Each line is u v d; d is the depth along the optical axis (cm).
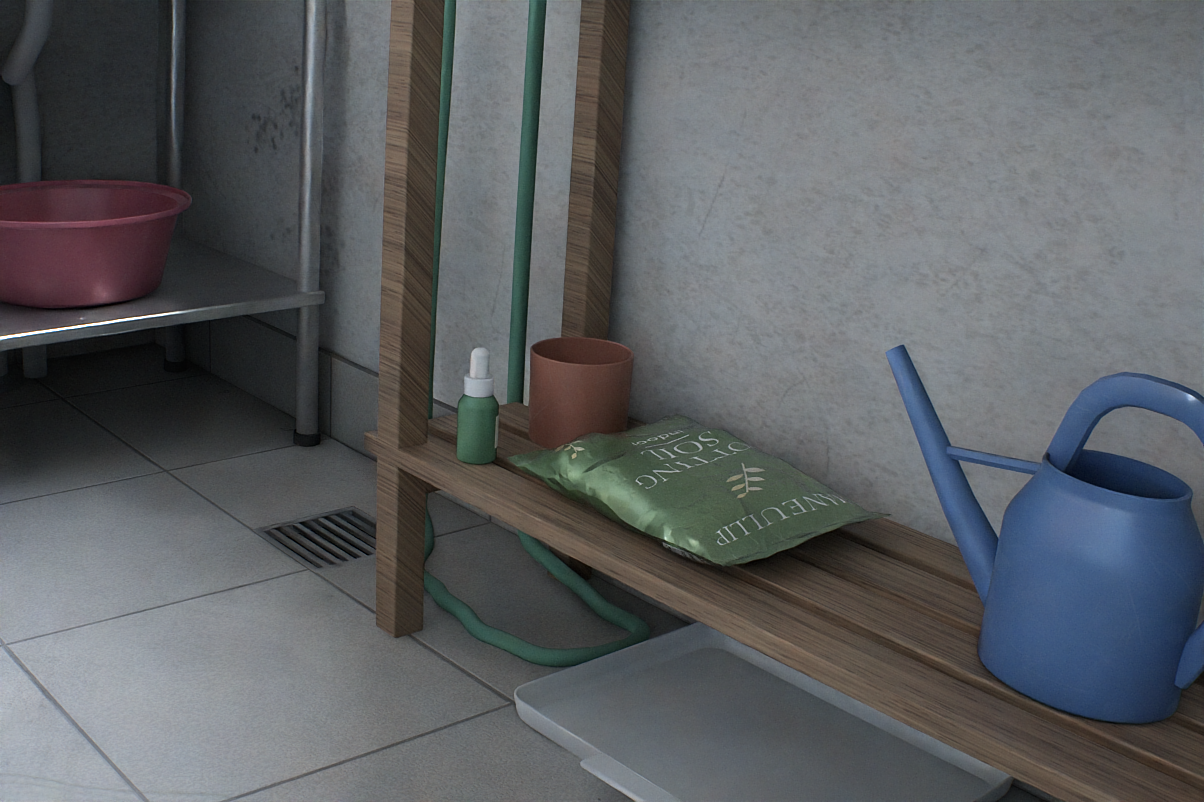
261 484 152.4
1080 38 90.7
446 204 145.3
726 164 116.4
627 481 102.6
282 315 173.6
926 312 104.0
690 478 102.4
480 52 137.5
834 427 112.3
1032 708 81.1
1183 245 87.8
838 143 107.5
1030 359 98.0
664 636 120.0
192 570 130.7
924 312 104.2
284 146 167.5
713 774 103.1
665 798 96.3
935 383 104.4
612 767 99.7
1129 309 91.5
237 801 95.8
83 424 166.6
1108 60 89.5
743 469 103.7
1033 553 80.0
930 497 106.4
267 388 177.4
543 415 117.2
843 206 108.2
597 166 121.7
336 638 120.2
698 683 116.3
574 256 125.1
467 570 135.3
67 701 106.2
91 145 187.0
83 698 106.9
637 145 123.6
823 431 113.3
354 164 156.8
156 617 121.1
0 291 146.4
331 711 108.6
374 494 151.9
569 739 104.3
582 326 125.8
